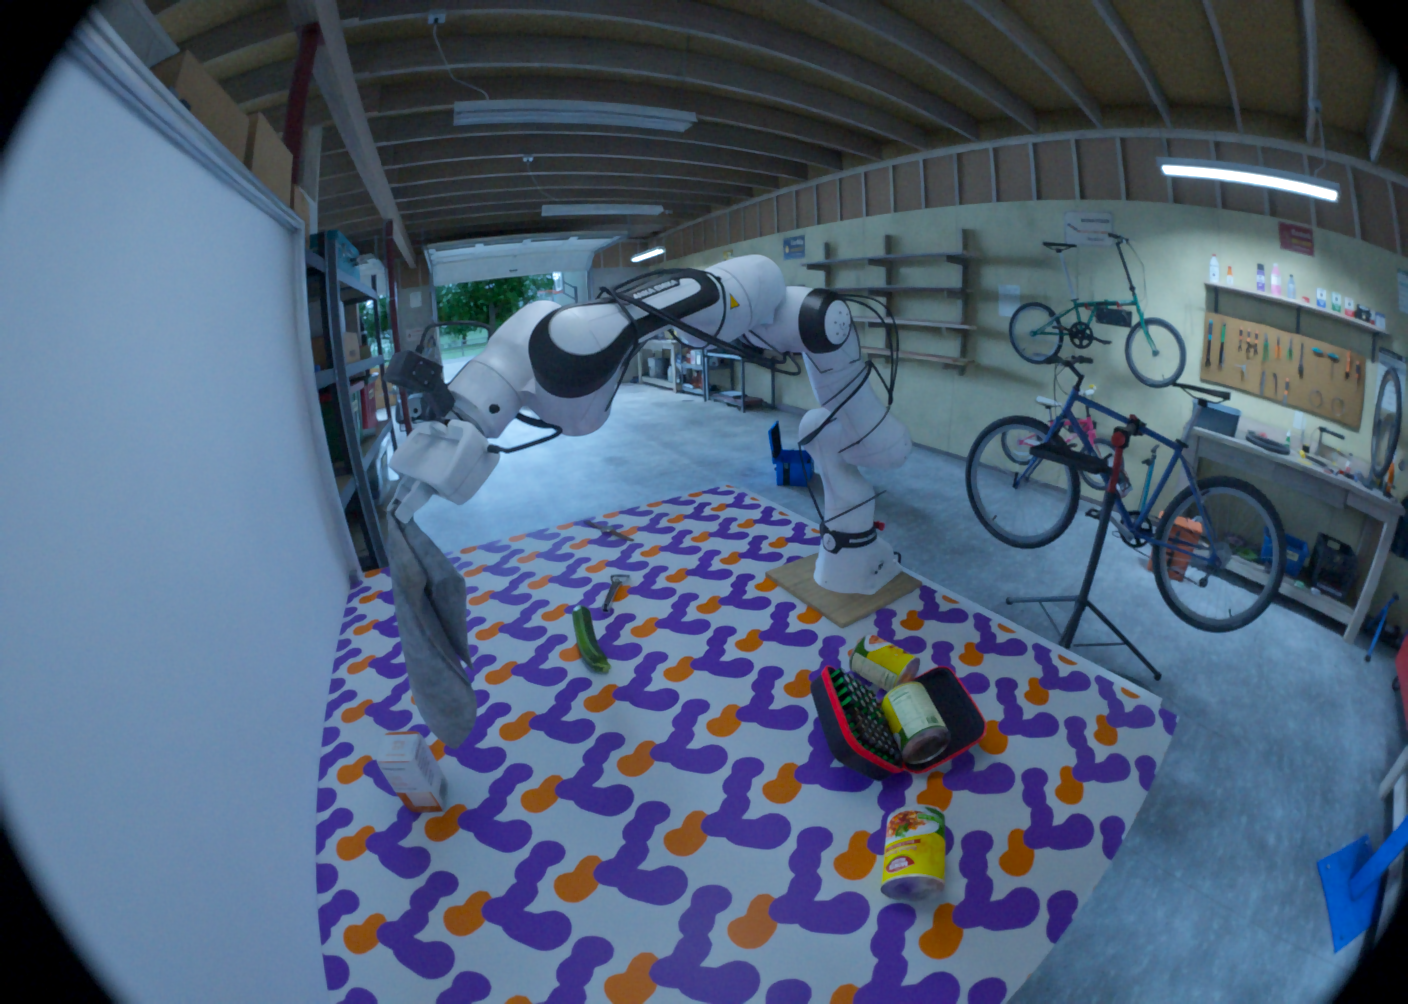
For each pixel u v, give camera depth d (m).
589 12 1.626
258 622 0.511
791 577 1.135
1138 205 2.298
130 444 0.243
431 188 4.177
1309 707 0.897
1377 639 0.870
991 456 4.116
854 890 0.442
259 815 0.313
